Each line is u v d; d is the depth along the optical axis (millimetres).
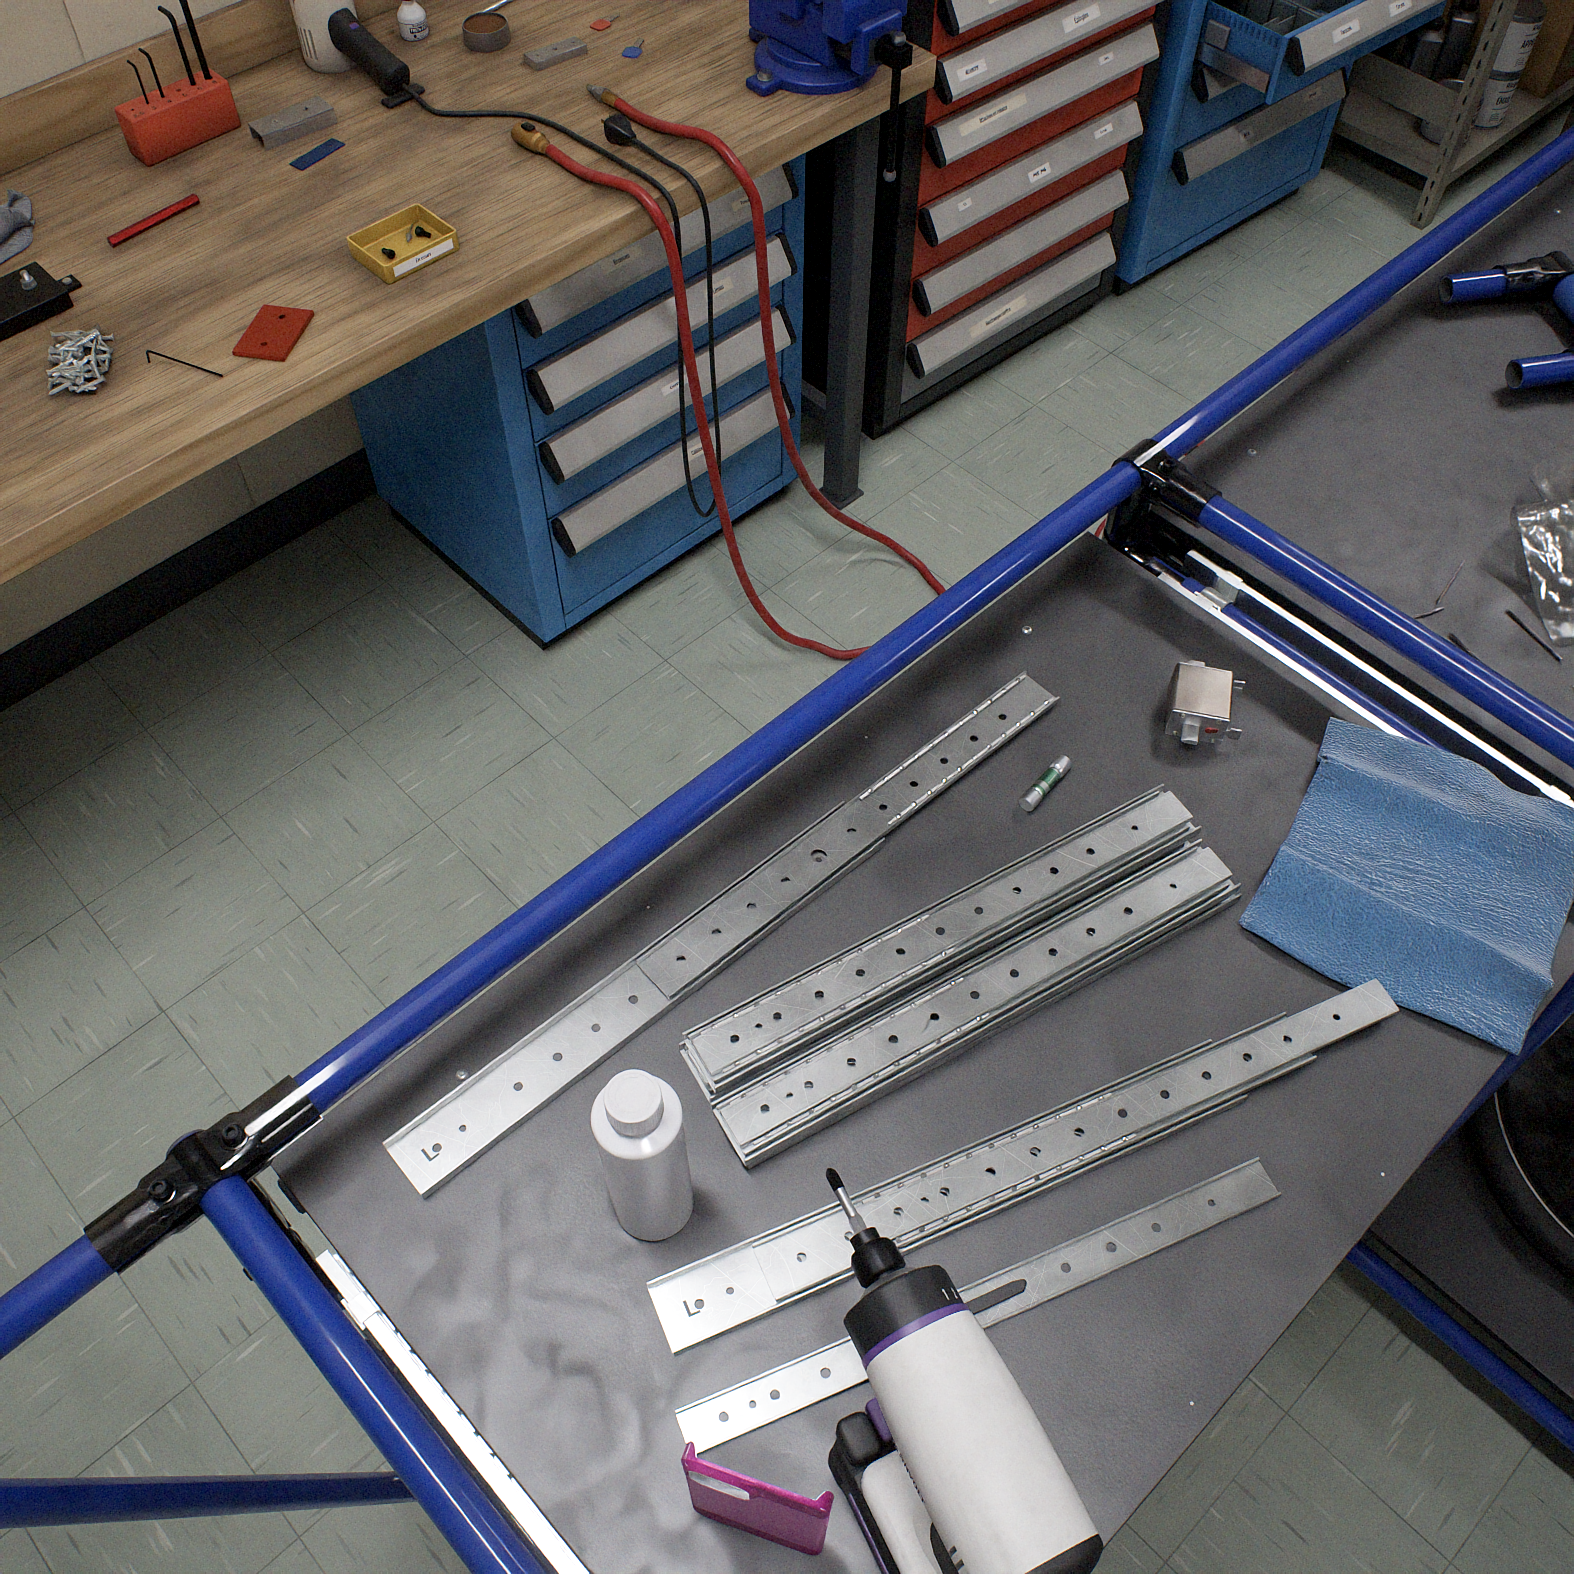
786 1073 923
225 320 1568
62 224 1678
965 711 1127
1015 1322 857
